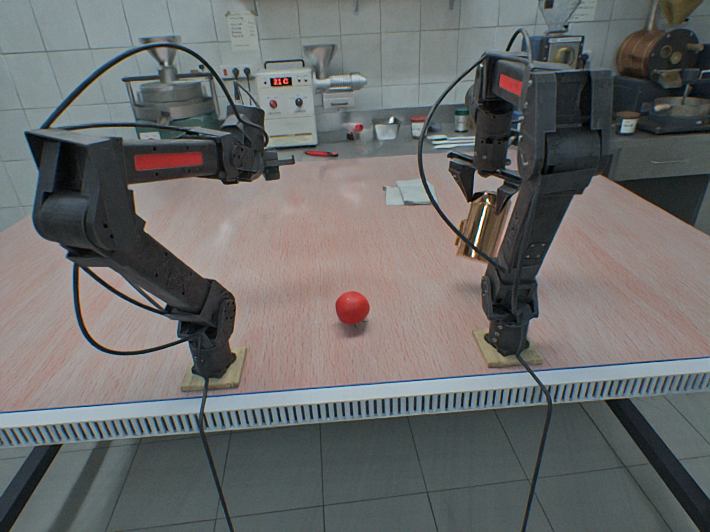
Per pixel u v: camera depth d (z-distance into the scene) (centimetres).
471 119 234.9
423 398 70.4
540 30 235.7
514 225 62.5
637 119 205.7
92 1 209.5
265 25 221.5
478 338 78.5
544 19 233.4
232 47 224.3
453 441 161.0
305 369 75.1
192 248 118.0
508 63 62.5
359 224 126.7
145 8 213.0
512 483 145.6
